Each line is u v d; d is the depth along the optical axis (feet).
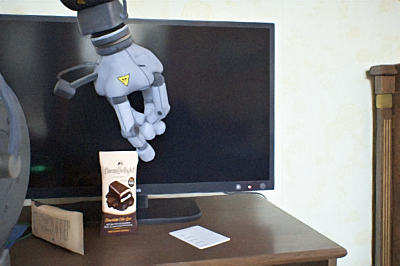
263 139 3.018
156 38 2.874
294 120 3.878
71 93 1.727
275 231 2.511
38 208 2.318
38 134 2.764
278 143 3.845
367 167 4.079
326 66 3.944
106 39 1.677
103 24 1.646
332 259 2.242
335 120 3.981
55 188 2.792
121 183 2.394
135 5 3.499
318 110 3.935
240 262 2.065
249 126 2.998
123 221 2.408
